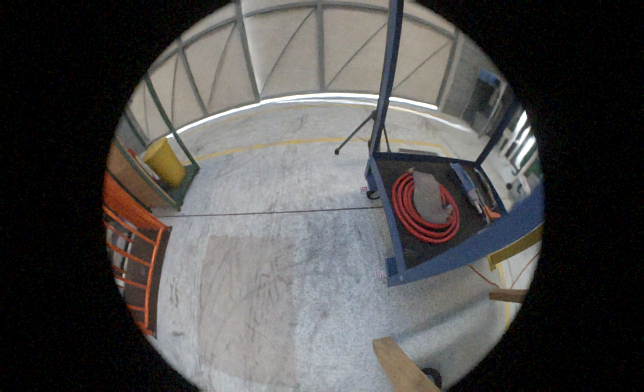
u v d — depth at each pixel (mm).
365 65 1169
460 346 296
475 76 844
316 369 338
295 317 450
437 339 347
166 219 672
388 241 595
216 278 514
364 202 701
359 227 635
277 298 487
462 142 1053
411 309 438
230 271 535
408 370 196
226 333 391
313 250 588
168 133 1379
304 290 505
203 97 1191
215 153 983
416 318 416
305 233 628
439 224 378
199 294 466
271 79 1264
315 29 838
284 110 1295
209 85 1095
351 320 440
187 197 760
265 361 346
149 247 552
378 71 1213
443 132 1116
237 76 1110
